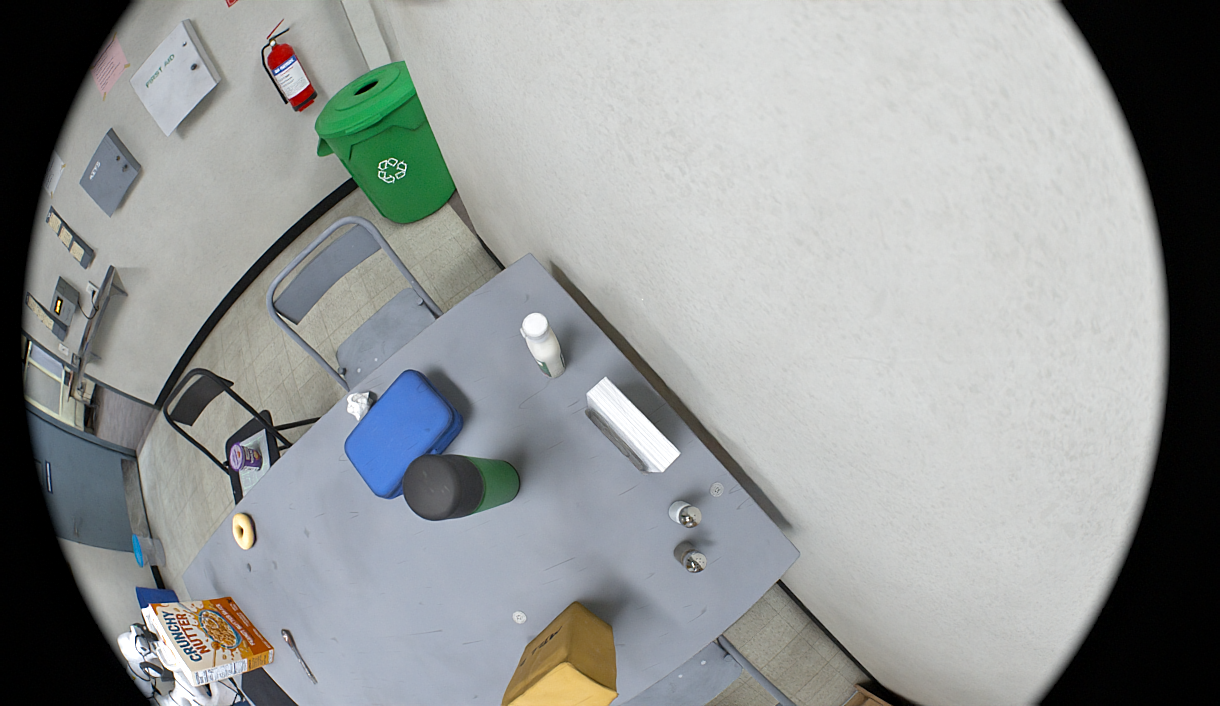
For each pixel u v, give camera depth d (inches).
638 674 16.41
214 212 42.49
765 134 7.63
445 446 21.78
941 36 2.27
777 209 9.06
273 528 18.86
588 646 13.15
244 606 14.96
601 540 20.20
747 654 36.99
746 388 17.35
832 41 4.34
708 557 19.58
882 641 18.75
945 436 7.22
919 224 5.42
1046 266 2.63
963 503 7.01
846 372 10.37
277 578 17.10
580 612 17.01
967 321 5.28
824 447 13.99
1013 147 2.32
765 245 10.43
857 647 26.88
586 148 15.08
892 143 4.88
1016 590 3.84
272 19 24.68
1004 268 3.76
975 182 3.58
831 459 13.95
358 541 19.41
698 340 18.64
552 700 9.95
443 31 16.63
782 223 9.24
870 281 7.63
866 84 4.46
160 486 39.38
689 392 24.63
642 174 13.26
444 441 20.84
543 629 17.81
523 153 21.03
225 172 39.52
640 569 19.44
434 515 11.44
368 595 17.85
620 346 31.55
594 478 21.69
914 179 4.92
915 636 12.71
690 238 13.59
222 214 44.71
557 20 9.82
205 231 42.78
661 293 18.78
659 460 17.33
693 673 23.99
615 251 20.04
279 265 63.83
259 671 11.73
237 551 17.25
